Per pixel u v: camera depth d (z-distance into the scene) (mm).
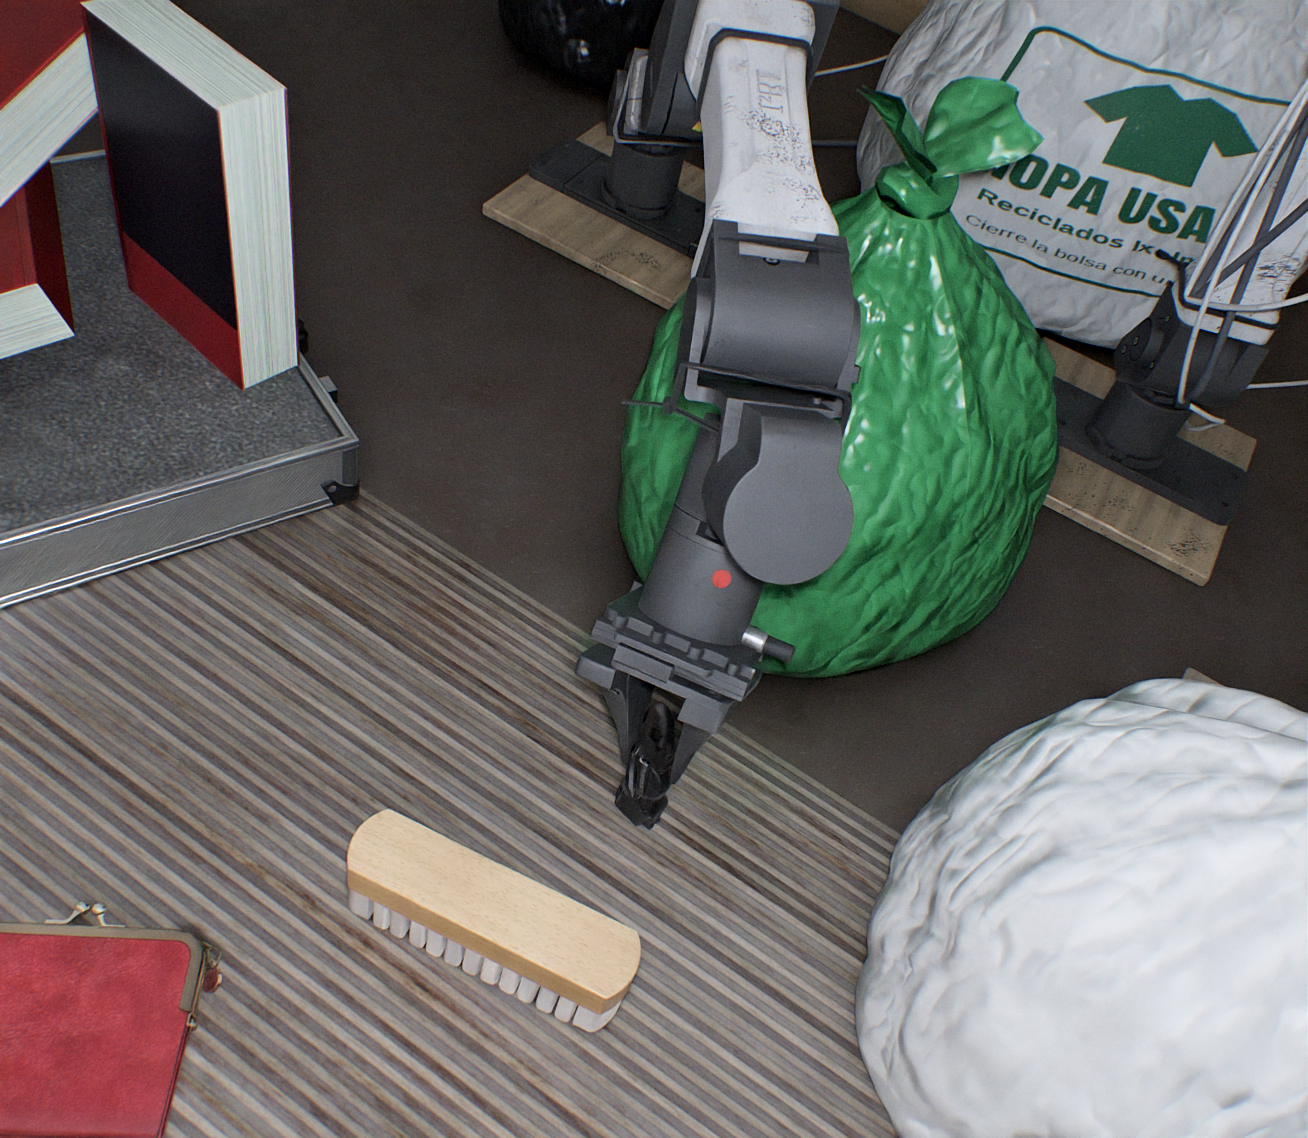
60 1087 548
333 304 964
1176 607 920
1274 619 931
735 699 585
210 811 673
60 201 896
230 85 674
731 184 596
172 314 820
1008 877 532
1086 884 501
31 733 683
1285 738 508
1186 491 976
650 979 657
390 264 1009
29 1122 538
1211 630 911
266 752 702
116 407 776
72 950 590
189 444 767
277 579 782
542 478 884
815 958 683
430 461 874
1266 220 803
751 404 548
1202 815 498
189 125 684
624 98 963
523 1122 599
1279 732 524
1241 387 892
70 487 729
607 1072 622
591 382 961
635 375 976
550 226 1066
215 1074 587
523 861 688
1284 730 523
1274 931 464
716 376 585
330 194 1056
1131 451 977
